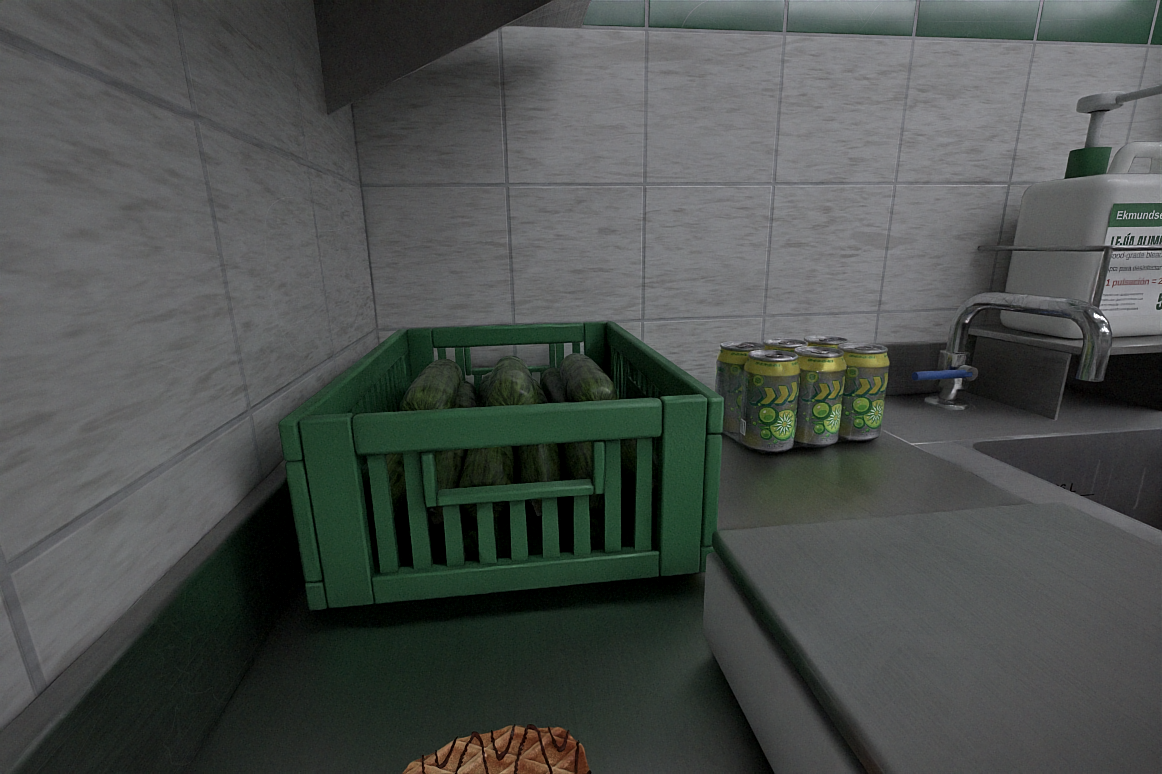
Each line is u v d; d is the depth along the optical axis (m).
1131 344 0.719
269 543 0.366
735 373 0.690
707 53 0.740
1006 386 0.833
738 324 0.846
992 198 0.849
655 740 0.281
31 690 0.208
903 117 0.798
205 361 0.337
